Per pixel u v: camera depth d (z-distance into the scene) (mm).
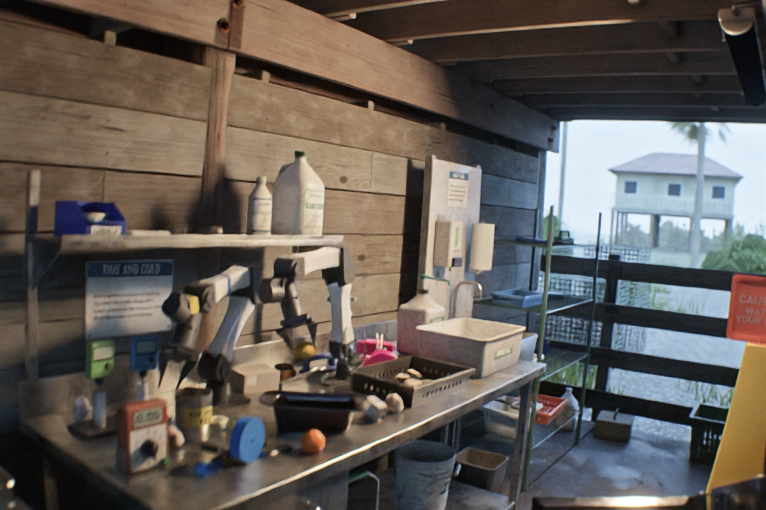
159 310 1901
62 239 1313
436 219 2929
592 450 3801
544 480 3325
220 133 2021
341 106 2527
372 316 2837
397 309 2999
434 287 2971
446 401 1927
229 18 1968
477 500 2525
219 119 2012
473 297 3671
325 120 2457
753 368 2106
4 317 1496
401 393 1857
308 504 1380
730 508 1560
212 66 1979
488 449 3786
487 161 3637
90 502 1366
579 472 3442
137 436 1224
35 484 1585
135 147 1780
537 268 4428
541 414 3582
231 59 2035
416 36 2561
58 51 1544
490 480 2757
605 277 4316
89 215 1424
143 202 1823
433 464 2329
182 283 1969
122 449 1213
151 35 2028
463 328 2644
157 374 1794
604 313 4323
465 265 3207
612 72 2853
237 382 1904
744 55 1916
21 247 1521
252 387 1884
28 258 1428
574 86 3372
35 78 1502
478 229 3118
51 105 1549
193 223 1985
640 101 3532
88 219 1423
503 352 2343
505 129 3724
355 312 2731
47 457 1461
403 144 2914
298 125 2336
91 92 1642
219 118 2012
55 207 1464
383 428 1649
